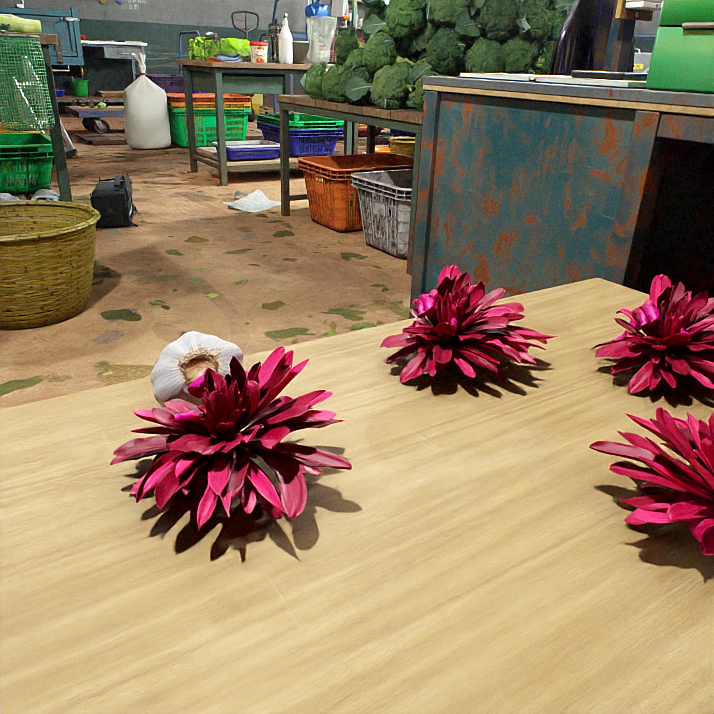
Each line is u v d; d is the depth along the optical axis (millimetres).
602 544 328
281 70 3984
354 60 2710
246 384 343
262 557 311
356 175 2737
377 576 302
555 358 536
